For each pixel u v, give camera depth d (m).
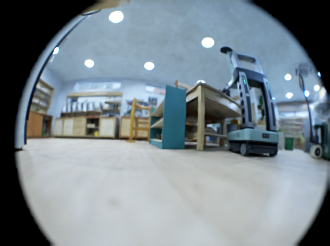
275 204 0.085
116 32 0.848
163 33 1.198
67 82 1.718
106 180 0.200
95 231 0.052
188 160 0.533
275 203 0.087
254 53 1.118
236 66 0.668
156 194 0.181
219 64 2.149
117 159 0.431
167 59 2.231
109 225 0.073
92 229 0.053
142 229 0.085
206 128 1.253
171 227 0.095
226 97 1.205
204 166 0.414
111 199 0.132
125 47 1.473
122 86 3.109
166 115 1.013
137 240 0.064
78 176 0.167
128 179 0.234
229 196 0.164
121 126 2.722
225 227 0.084
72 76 1.628
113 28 0.685
